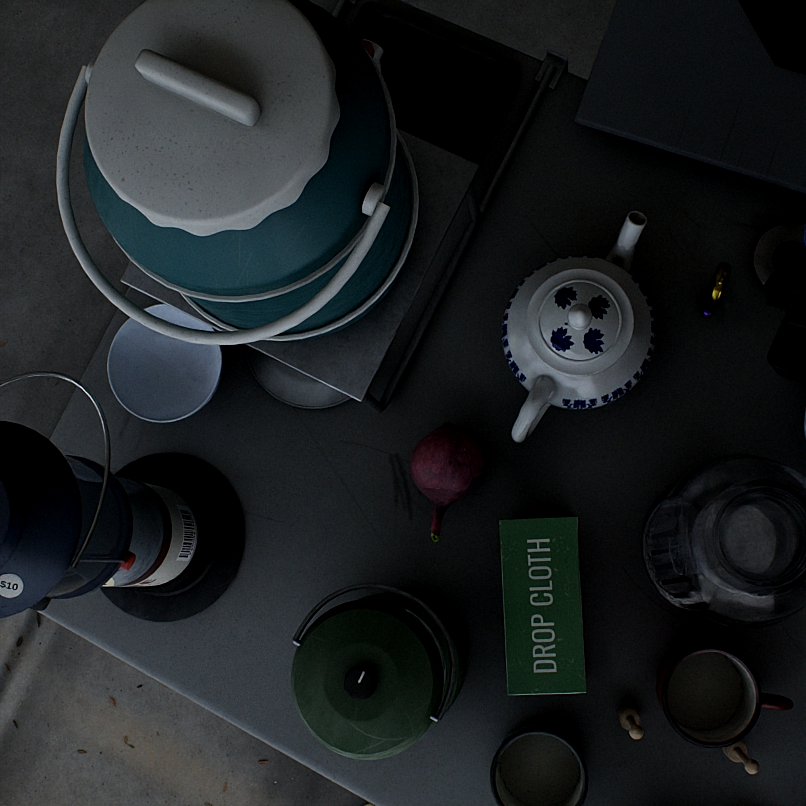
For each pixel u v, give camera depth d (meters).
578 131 1.175
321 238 0.800
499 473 1.131
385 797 1.098
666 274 1.140
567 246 1.158
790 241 1.129
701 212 1.145
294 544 1.147
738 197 1.143
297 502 1.153
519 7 1.990
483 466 1.092
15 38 2.109
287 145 0.749
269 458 1.164
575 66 1.961
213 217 0.751
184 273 0.810
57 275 2.025
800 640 1.071
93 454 1.189
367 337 1.015
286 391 1.160
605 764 1.076
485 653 1.106
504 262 1.163
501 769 1.084
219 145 0.753
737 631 1.079
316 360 1.018
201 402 1.151
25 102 2.086
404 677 0.880
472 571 1.120
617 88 1.139
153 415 1.144
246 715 1.127
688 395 1.119
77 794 1.879
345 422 1.159
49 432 1.982
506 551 0.991
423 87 1.198
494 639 1.107
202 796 1.853
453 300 1.164
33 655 1.925
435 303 1.156
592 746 1.080
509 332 1.065
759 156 1.110
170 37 0.769
